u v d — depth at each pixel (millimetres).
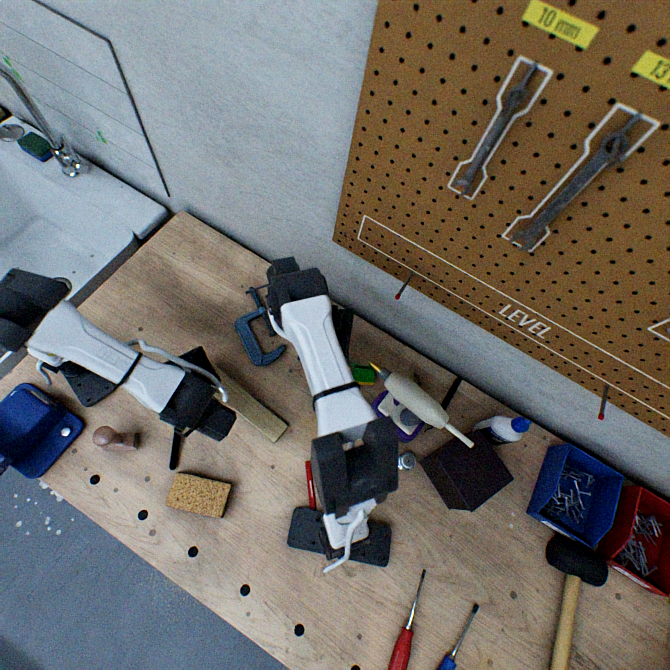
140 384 518
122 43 676
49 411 737
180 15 562
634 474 882
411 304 829
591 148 389
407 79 434
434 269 663
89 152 1110
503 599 758
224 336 908
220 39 558
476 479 738
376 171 563
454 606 744
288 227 852
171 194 1037
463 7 355
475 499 723
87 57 748
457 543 789
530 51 354
